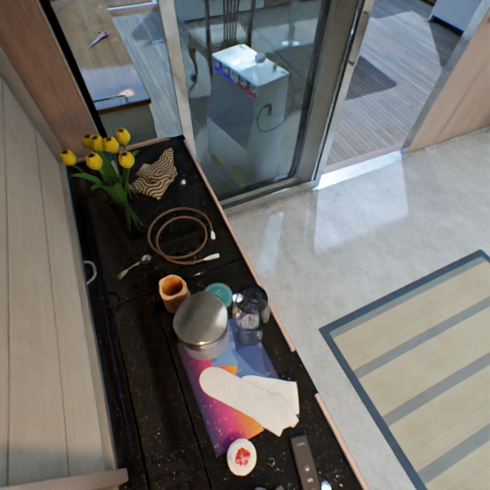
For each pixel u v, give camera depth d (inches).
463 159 103.57
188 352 32.75
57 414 20.71
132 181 49.25
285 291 75.68
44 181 35.11
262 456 29.22
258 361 33.92
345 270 79.17
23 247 24.34
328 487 28.04
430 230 86.71
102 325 36.08
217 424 30.51
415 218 89.08
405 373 65.17
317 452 29.45
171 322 36.39
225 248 42.32
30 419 17.78
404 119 115.84
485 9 71.57
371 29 158.47
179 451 29.36
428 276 78.26
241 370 33.37
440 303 74.18
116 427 30.39
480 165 101.98
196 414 31.08
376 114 117.43
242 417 30.87
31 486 14.03
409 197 93.66
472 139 109.51
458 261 80.87
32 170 32.78
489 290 76.31
